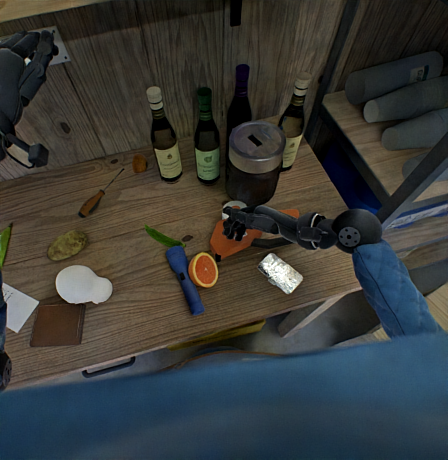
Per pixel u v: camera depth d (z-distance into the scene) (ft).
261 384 0.439
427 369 0.447
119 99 2.461
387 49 2.738
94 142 2.766
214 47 2.298
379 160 2.495
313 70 2.722
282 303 2.096
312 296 2.107
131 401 0.445
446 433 0.300
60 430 0.430
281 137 2.084
